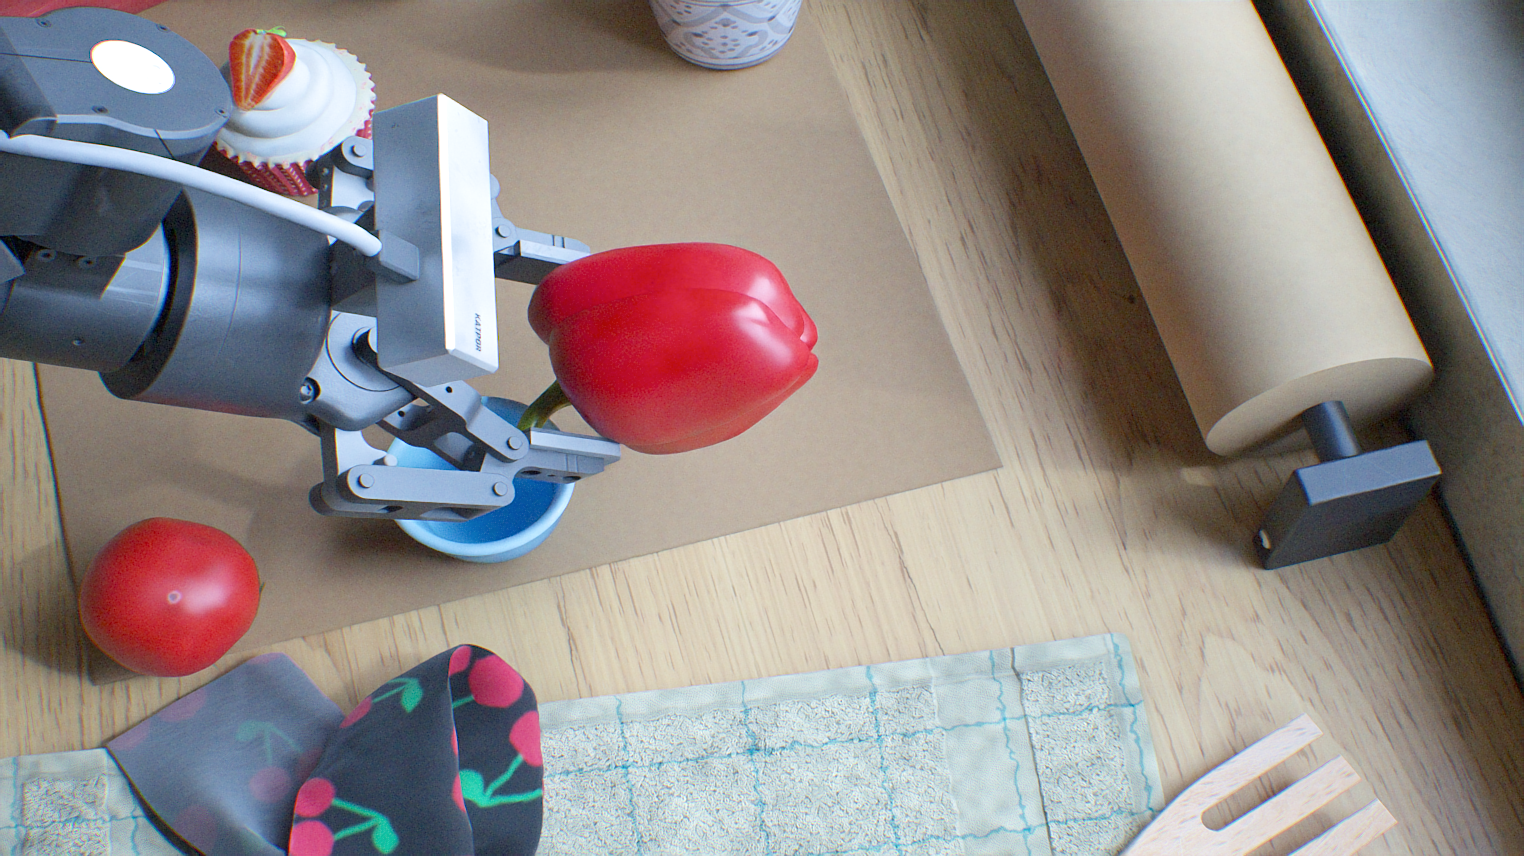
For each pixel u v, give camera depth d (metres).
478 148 0.603
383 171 0.592
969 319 0.801
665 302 0.666
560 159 0.838
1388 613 0.742
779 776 0.715
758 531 0.762
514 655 0.741
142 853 0.704
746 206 0.825
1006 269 0.811
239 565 0.704
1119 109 0.747
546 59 0.861
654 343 0.661
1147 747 0.717
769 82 0.853
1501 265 0.707
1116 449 0.775
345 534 0.764
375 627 0.747
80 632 0.747
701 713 0.726
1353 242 0.712
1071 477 0.770
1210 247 0.712
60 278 0.563
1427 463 0.689
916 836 0.704
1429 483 0.693
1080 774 0.713
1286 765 0.717
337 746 0.698
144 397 0.603
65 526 0.766
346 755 0.692
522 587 0.753
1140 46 0.747
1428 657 0.734
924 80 0.853
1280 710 0.726
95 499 0.772
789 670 0.737
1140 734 0.719
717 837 0.705
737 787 0.713
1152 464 0.771
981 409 0.783
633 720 0.725
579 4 0.874
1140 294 0.805
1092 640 0.736
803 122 0.844
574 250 0.710
